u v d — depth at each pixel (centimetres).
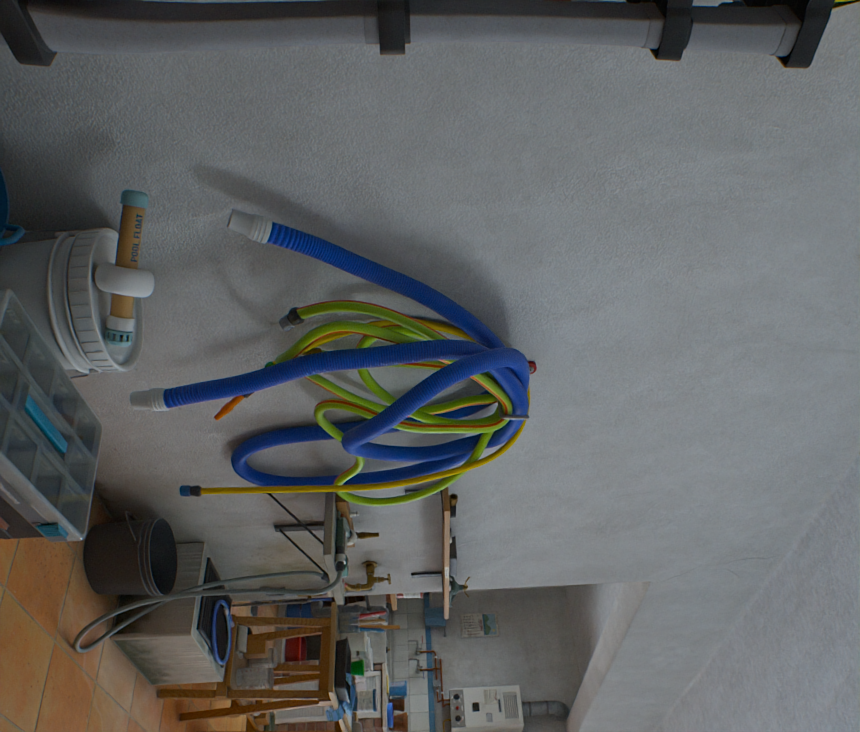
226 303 192.1
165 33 100.6
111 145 152.6
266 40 103.0
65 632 226.5
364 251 182.2
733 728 393.3
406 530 287.7
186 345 202.7
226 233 174.8
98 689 248.1
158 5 102.1
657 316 206.6
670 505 286.8
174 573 268.2
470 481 264.2
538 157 164.6
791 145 164.1
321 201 170.0
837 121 158.9
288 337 203.3
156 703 302.1
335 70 144.1
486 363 180.6
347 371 215.1
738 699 384.9
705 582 343.2
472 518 284.2
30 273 151.2
